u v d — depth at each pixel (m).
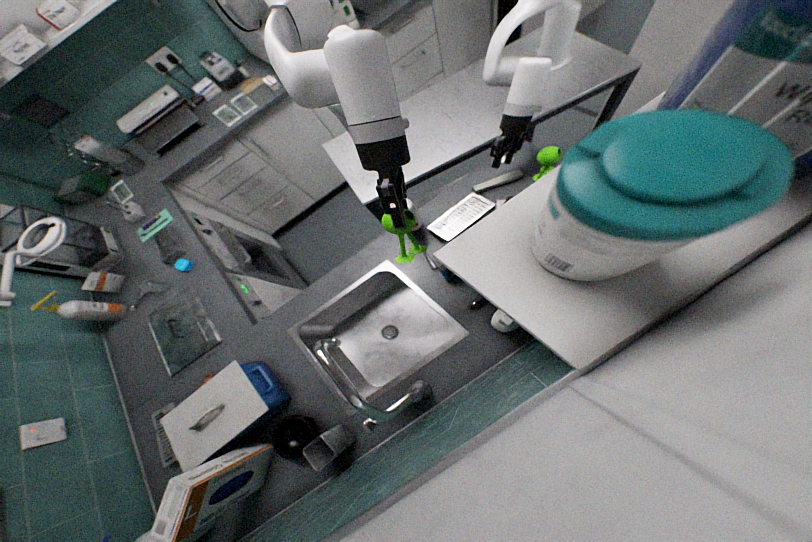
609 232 0.161
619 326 0.257
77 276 1.292
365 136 0.365
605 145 0.157
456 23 1.648
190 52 1.505
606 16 2.176
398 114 0.362
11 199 1.385
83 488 0.761
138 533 0.764
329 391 0.809
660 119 0.151
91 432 0.869
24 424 0.781
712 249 0.258
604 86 0.909
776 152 0.139
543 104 0.922
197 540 0.763
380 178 0.403
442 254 0.330
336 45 0.299
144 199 1.417
